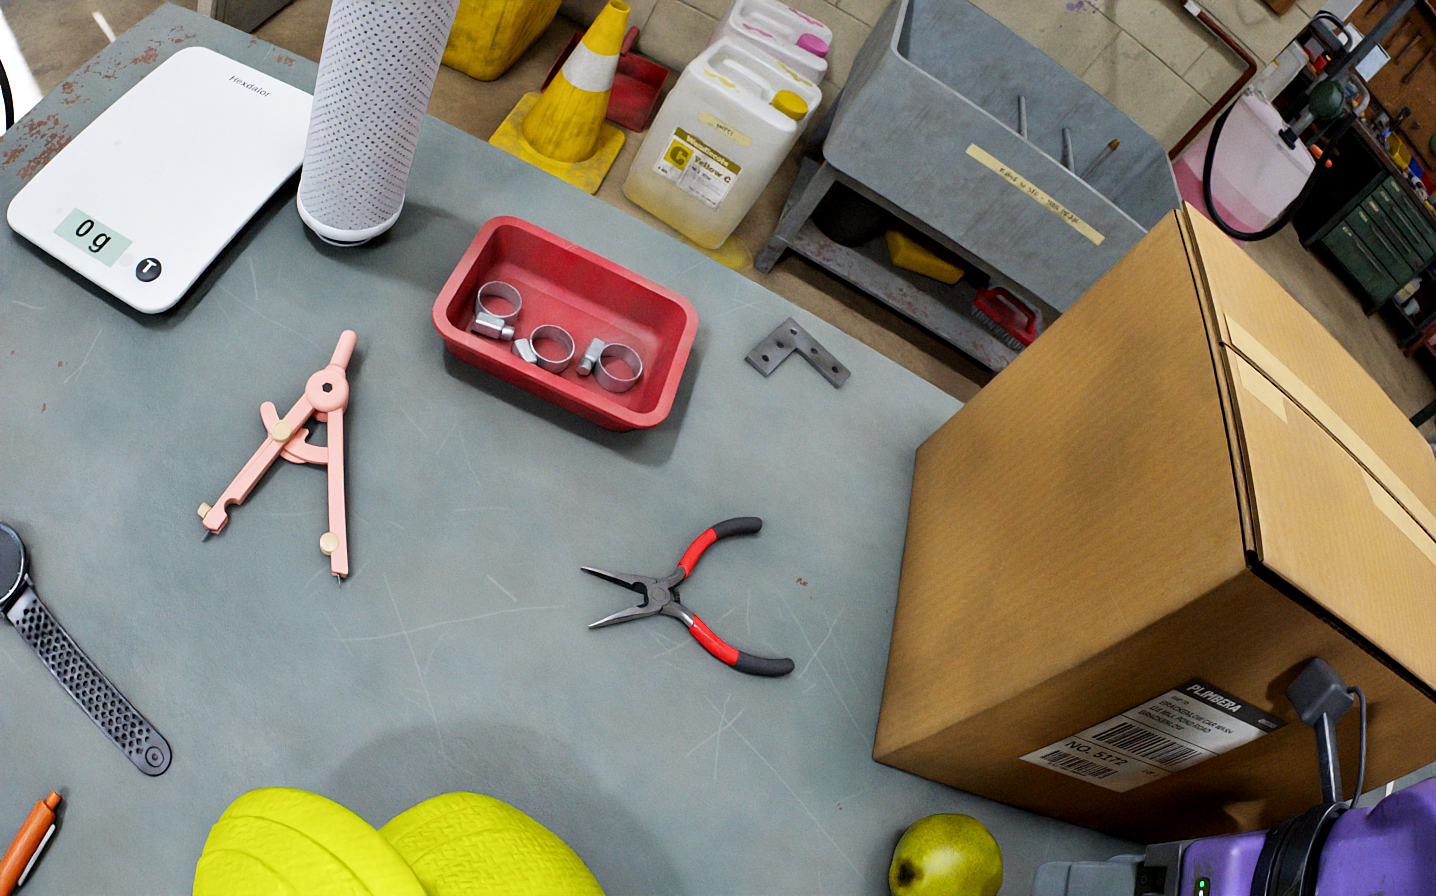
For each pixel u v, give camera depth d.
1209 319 0.378
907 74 1.517
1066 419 0.470
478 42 1.851
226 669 0.368
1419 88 3.884
